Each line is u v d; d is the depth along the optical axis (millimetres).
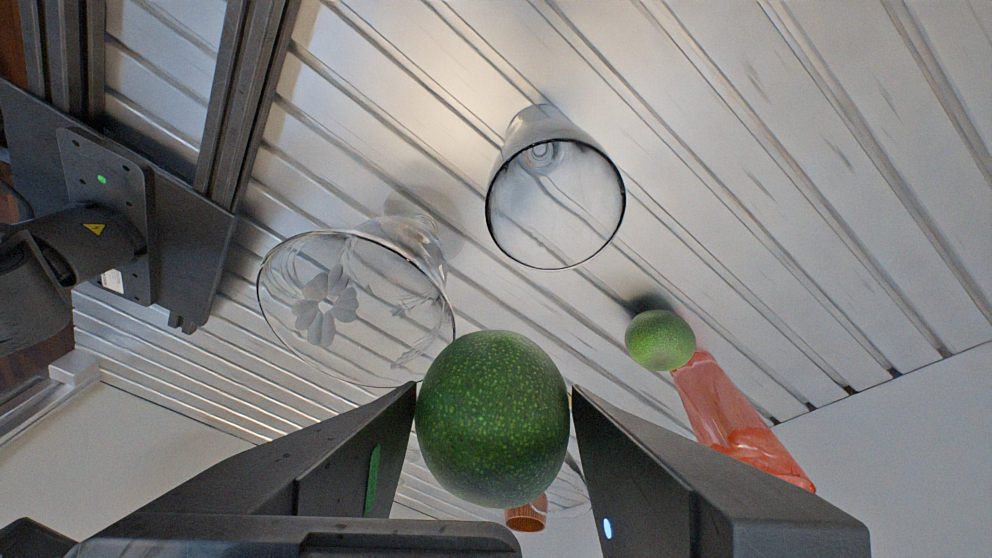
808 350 394
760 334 373
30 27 243
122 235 309
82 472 490
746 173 280
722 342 385
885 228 294
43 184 312
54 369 491
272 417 576
